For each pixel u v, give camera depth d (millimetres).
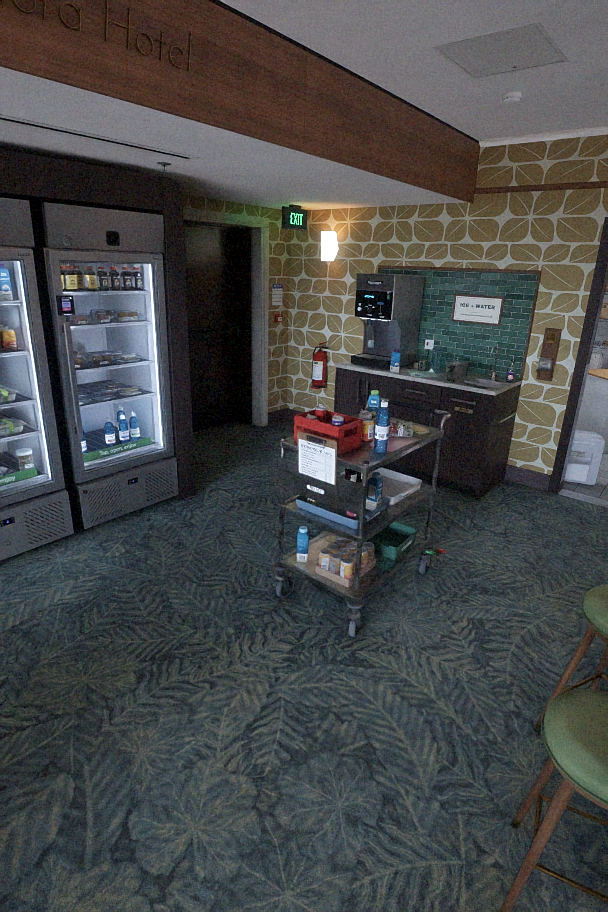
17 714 2012
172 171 3255
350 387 4641
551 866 1544
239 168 3092
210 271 5140
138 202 3074
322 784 1785
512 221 3991
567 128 3529
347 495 2270
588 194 3621
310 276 5377
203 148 2587
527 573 3113
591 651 2470
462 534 3557
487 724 2049
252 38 2141
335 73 2572
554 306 3951
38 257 2840
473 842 1610
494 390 3808
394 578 3020
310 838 1609
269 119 2320
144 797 1716
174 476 3816
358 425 2381
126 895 1437
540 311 4025
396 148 3137
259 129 2291
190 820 1649
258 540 3388
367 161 2948
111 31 1702
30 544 3067
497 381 4128
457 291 4403
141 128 2230
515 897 1366
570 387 4009
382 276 4220
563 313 3923
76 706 2063
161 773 1802
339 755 1897
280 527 2630
